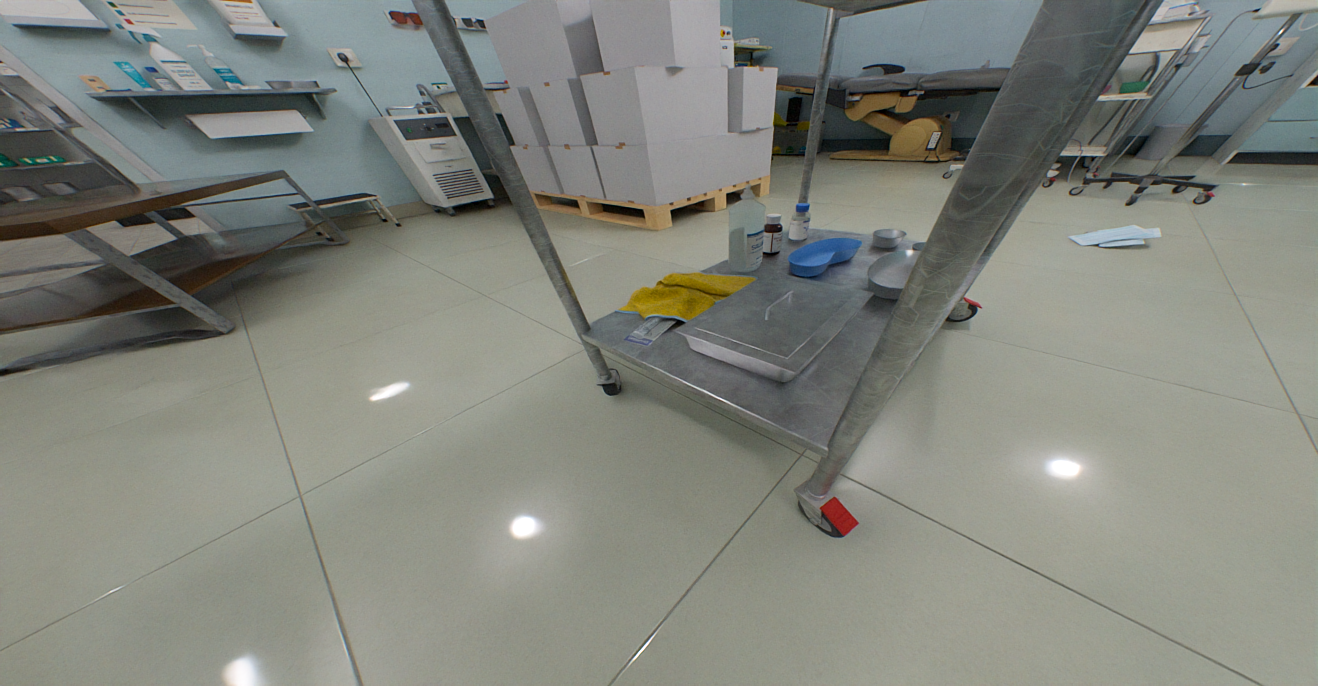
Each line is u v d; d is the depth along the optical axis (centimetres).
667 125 148.7
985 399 66.6
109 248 89.5
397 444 66.8
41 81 137.1
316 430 71.4
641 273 129.3
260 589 46.8
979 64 269.7
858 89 275.3
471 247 170.5
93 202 104.4
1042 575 42.5
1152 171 159.6
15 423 79.8
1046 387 68.1
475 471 60.5
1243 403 61.8
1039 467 54.2
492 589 45.0
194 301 103.8
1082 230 136.3
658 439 63.7
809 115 362.7
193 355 100.3
